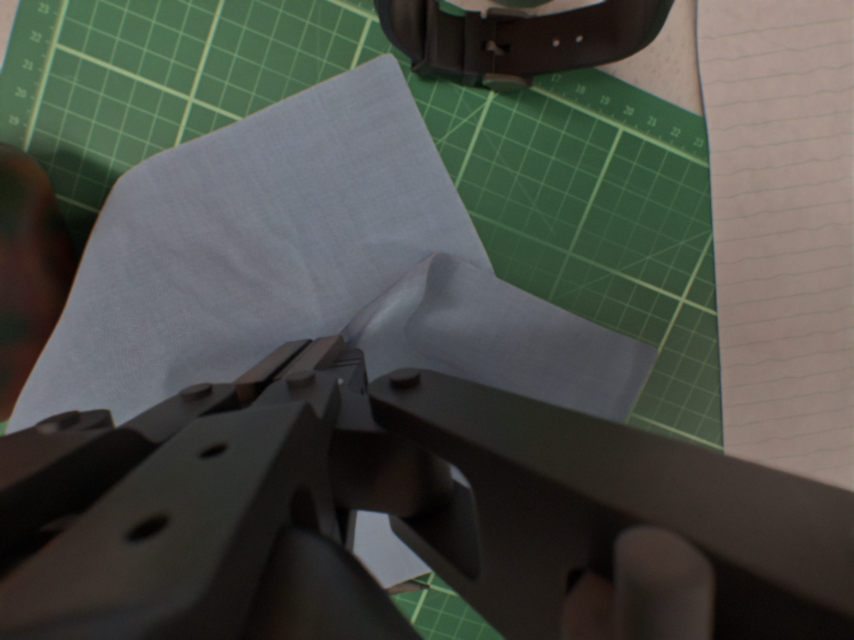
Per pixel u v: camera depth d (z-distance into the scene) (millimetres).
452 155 133
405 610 153
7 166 98
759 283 141
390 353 124
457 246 135
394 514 54
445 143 132
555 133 133
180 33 125
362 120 129
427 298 131
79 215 131
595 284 140
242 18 125
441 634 155
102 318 98
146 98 127
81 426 54
